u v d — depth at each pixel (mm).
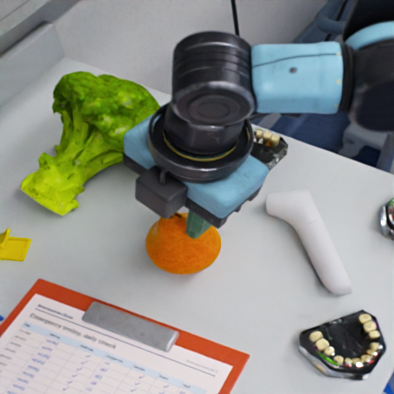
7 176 712
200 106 352
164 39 1062
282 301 616
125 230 667
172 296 620
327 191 698
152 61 1065
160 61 1087
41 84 802
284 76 346
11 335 591
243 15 1278
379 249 652
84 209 684
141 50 1018
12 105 780
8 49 755
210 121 368
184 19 1085
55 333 592
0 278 633
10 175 713
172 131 398
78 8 834
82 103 595
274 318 605
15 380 565
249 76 353
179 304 615
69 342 587
